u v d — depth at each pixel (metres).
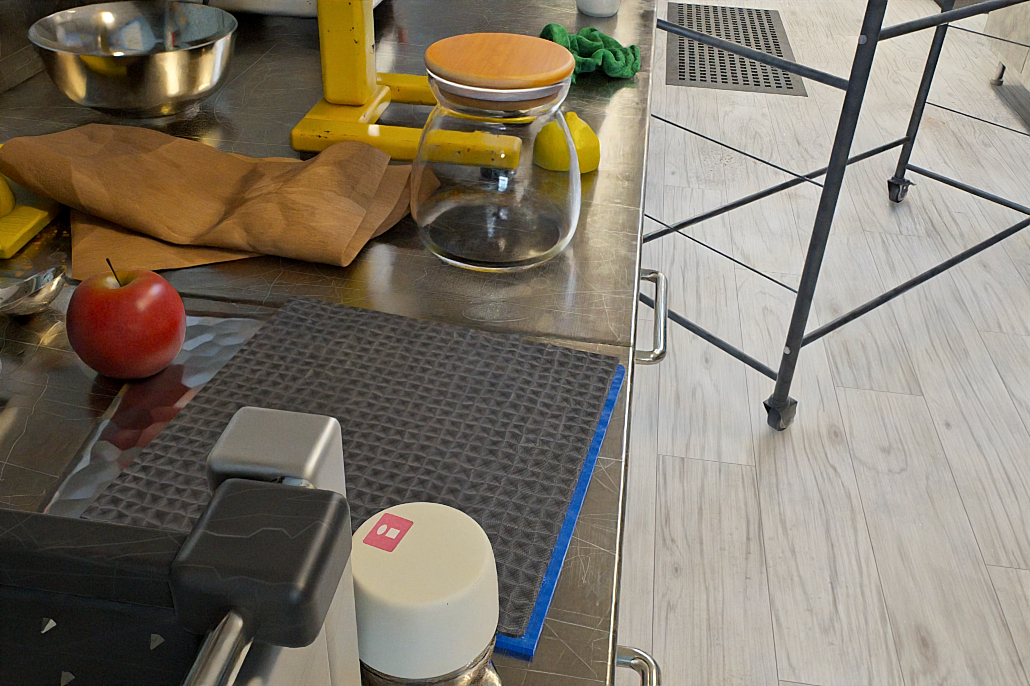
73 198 0.677
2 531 0.172
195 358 0.562
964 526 1.715
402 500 0.460
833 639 1.492
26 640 0.184
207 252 0.667
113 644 0.181
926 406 2.015
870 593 1.574
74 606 0.177
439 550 0.289
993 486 1.810
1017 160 3.195
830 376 2.093
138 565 0.168
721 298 2.357
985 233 2.720
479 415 0.517
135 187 0.691
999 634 1.513
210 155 0.756
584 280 0.658
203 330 0.588
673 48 4.095
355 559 0.285
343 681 0.224
